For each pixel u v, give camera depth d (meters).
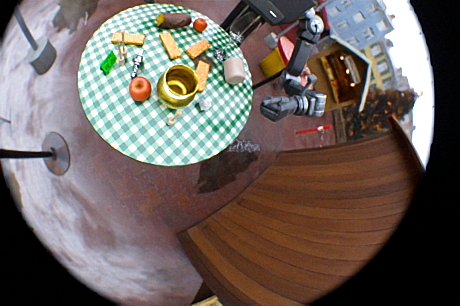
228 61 0.453
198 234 0.894
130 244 0.611
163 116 0.338
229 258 0.506
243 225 0.877
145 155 0.283
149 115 0.319
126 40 0.318
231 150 1.640
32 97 0.406
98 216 0.590
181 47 0.435
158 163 0.293
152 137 0.306
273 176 1.550
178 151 0.330
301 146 2.712
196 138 0.368
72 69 0.842
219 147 0.397
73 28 0.851
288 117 2.662
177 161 0.320
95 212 0.592
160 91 0.290
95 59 0.263
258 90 2.307
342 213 0.383
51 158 0.451
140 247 0.647
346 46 2.701
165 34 0.399
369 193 0.298
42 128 0.480
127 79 0.309
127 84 0.306
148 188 1.012
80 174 0.665
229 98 0.477
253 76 2.357
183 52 0.433
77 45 0.897
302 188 1.002
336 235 0.251
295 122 2.804
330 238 0.266
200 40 0.493
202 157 0.359
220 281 0.276
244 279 0.259
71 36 0.836
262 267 0.328
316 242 0.319
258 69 2.534
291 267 0.225
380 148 0.508
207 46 0.481
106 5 1.195
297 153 1.805
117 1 1.317
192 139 0.361
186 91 0.385
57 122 0.640
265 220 0.832
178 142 0.338
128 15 0.352
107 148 0.927
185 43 0.450
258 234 0.690
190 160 0.339
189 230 0.981
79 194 0.570
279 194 1.121
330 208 0.524
